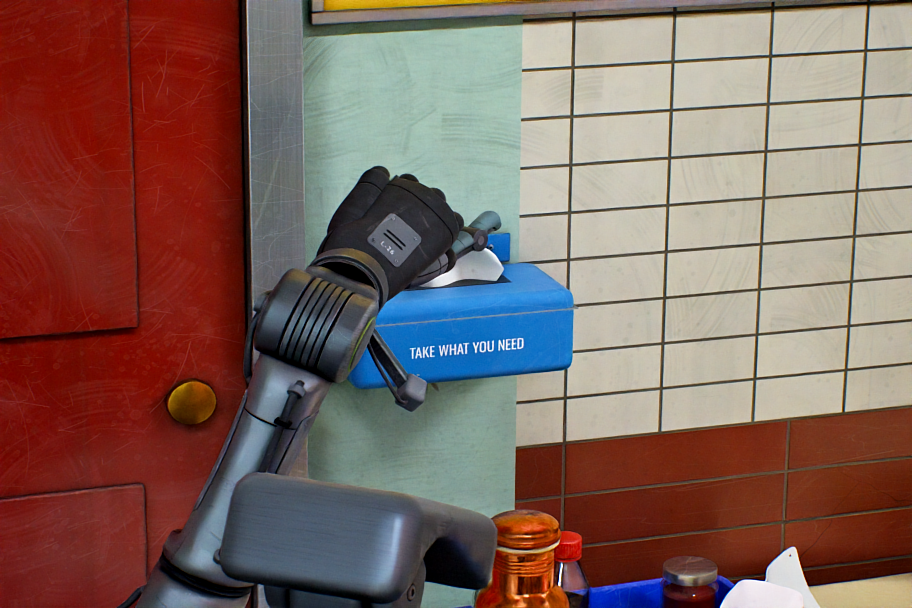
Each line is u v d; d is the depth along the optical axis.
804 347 2.487
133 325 2.214
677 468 2.484
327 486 1.209
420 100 2.278
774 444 2.511
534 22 2.289
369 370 2.217
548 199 2.349
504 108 2.306
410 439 2.381
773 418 2.501
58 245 2.169
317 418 2.343
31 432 2.221
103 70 2.134
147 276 2.210
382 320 2.206
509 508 2.438
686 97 2.361
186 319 2.234
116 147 2.159
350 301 1.828
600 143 2.348
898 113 2.439
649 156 2.368
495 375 2.261
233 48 2.171
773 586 2.270
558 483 2.446
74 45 2.120
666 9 2.327
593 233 2.374
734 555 2.536
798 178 2.426
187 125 2.179
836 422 2.526
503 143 2.317
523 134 2.320
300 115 2.193
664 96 2.354
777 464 2.519
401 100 2.272
